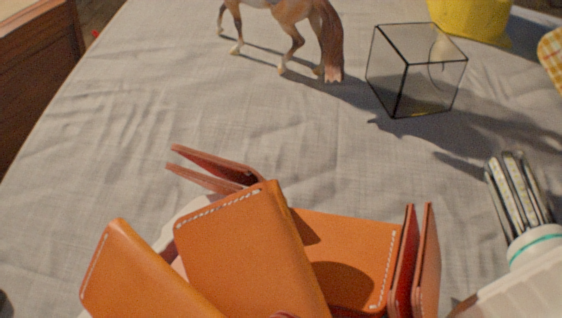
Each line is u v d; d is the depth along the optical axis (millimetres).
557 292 198
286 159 429
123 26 587
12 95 891
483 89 523
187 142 439
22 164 410
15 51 834
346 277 258
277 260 241
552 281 200
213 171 355
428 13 647
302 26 593
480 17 572
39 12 838
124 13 612
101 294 259
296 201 397
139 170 412
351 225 285
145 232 367
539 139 467
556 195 411
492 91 522
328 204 396
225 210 254
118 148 430
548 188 417
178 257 312
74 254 347
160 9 619
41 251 345
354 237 278
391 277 254
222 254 249
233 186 282
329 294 251
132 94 486
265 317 236
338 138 451
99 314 259
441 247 368
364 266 262
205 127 454
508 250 336
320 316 231
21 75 886
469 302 265
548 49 491
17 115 931
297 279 237
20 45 837
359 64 539
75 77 507
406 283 253
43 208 376
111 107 471
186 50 546
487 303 243
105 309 257
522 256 314
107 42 559
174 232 260
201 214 257
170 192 397
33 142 431
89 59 532
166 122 457
